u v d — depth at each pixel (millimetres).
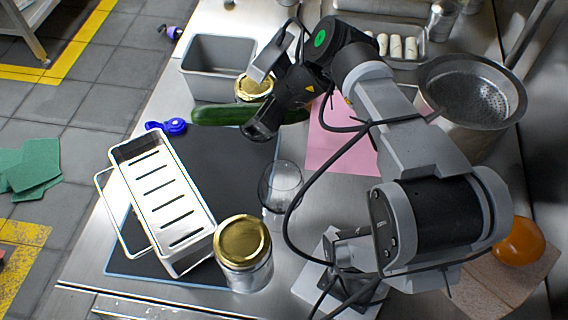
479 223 300
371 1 1106
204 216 679
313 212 783
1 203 1709
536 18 807
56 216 1673
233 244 591
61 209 1692
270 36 1088
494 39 1079
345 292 618
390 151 328
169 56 2238
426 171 315
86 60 2221
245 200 795
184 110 936
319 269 704
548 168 751
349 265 552
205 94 926
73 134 1922
